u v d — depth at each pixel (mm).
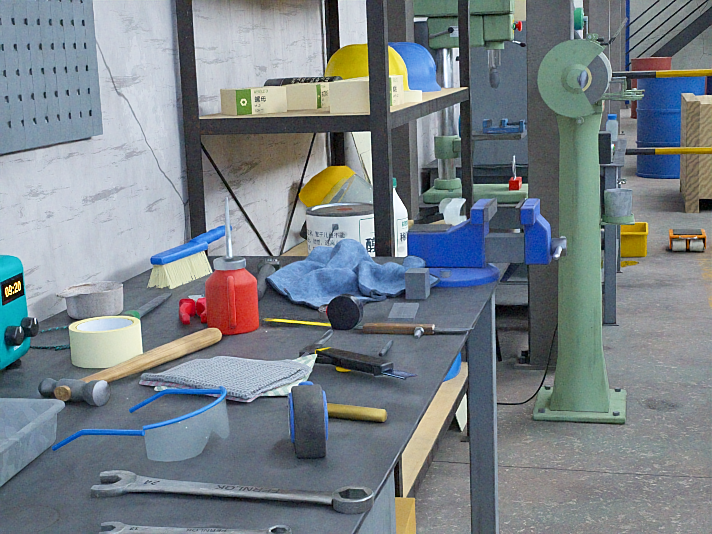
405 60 3171
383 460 1169
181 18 2349
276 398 1390
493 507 2251
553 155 4181
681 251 6577
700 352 4494
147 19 2246
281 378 1419
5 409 1271
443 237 2013
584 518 2991
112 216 2102
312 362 1483
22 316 1563
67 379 1408
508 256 2004
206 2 2551
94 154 2031
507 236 2004
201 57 2524
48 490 1124
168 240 2353
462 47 3409
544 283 4278
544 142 4180
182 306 1803
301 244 3176
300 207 3270
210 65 2577
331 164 3541
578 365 3776
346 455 1187
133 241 2190
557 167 4186
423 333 1663
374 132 2299
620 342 4686
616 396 3918
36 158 1836
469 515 3039
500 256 2007
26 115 1763
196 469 1164
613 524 2947
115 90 2111
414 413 1313
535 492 3175
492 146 4968
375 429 1264
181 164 2418
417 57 3188
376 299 1885
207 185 2564
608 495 3134
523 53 4862
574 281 3737
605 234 4899
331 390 1413
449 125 4619
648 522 2951
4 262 1528
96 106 1990
